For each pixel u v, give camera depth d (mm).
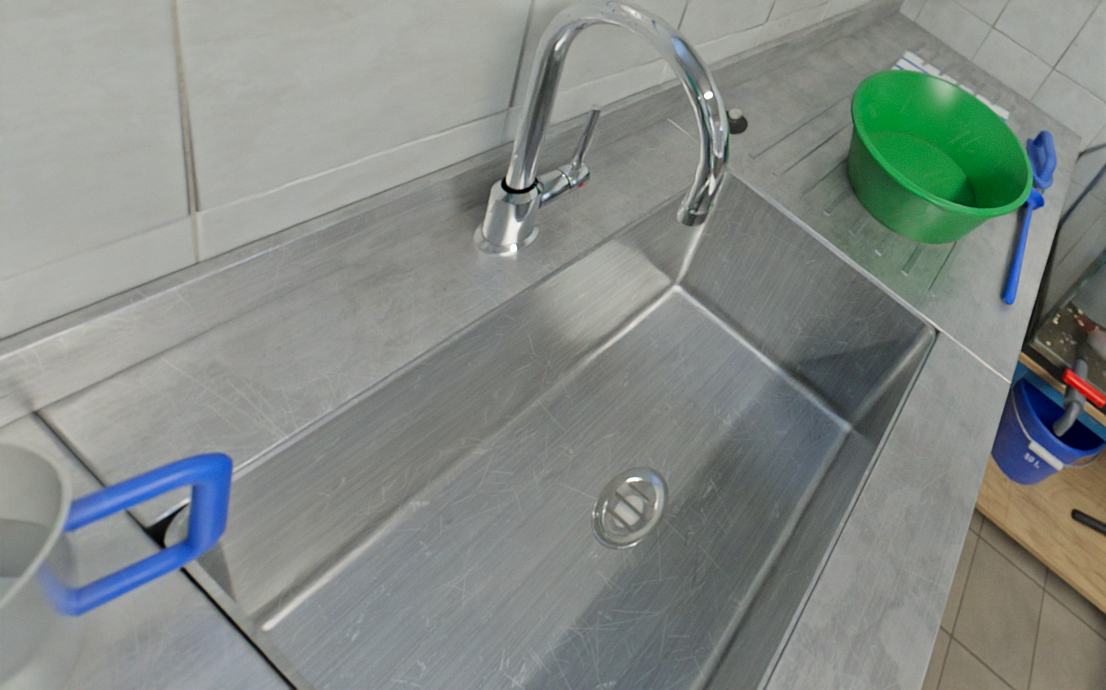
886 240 831
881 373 794
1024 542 1300
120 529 337
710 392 776
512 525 584
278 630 470
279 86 380
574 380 710
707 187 453
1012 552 1373
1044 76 1475
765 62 994
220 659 319
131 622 315
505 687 502
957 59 1487
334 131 429
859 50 1263
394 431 486
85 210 331
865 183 841
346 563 513
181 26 321
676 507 660
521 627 533
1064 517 1390
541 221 607
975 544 1347
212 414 389
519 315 555
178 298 389
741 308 849
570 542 594
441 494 577
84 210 331
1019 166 983
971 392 698
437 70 474
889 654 462
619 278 700
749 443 749
